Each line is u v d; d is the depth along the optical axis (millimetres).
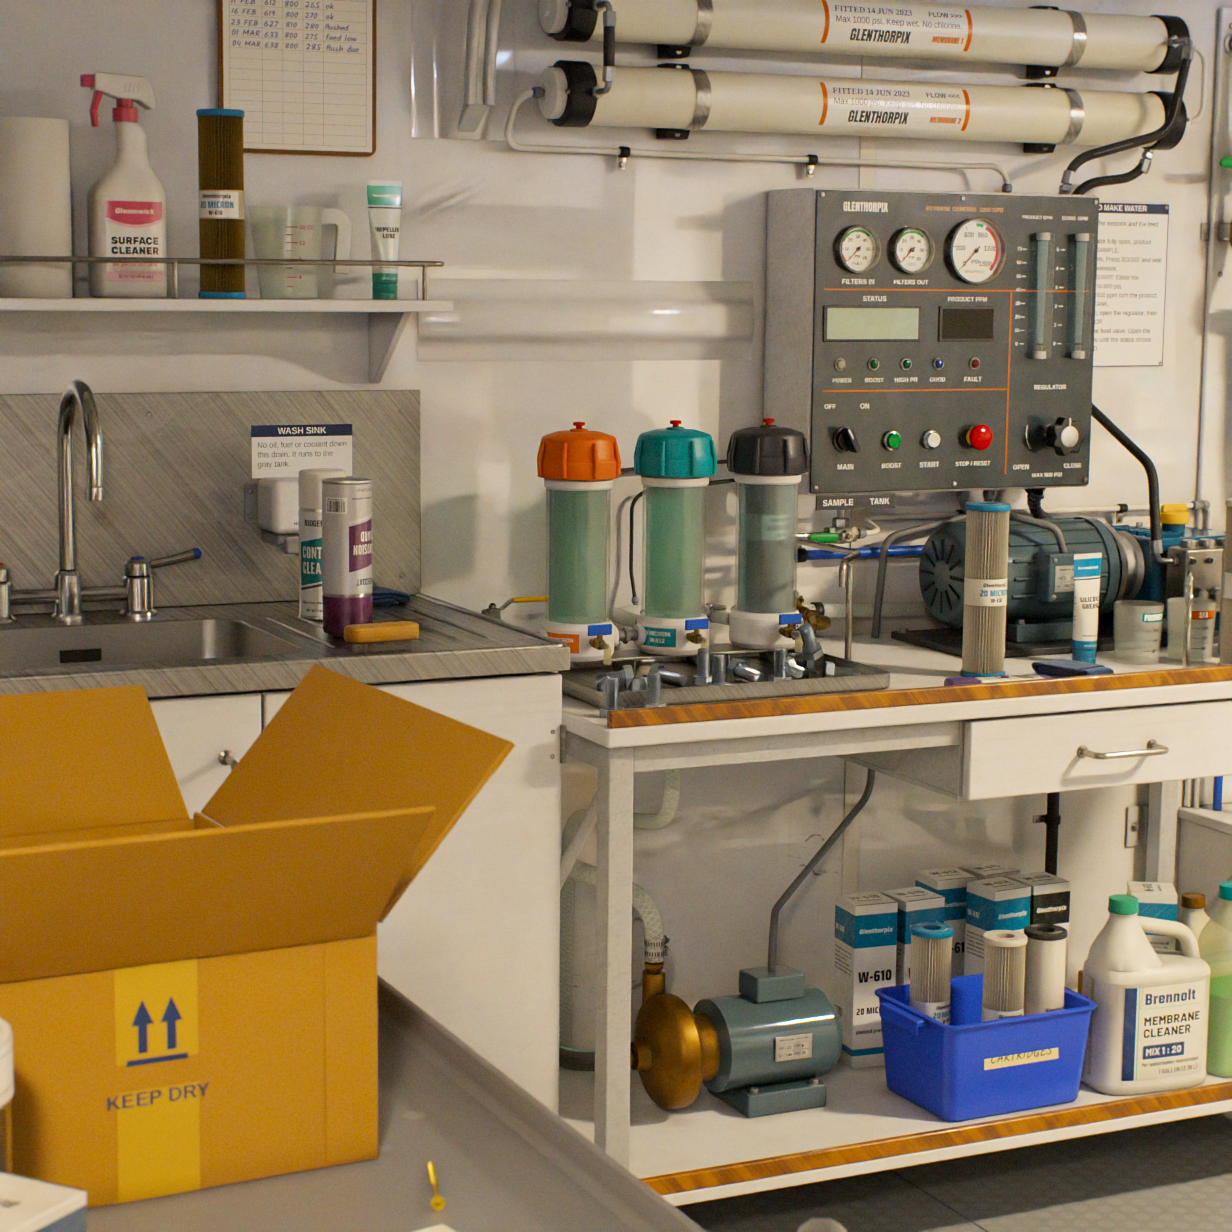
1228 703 3459
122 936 1316
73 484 3224
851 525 3839
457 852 3030
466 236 3502
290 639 3086
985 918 3780
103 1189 1359
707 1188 3208
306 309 3238
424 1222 1342
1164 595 3801
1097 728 3365
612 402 3636
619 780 3072
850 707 3181
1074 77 3912
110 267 3167
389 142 3434
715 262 3679
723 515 3741
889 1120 3473
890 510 3869
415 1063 1613
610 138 3579
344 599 3087
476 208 3503
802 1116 3486
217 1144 1388
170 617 3272
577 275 3584
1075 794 4099
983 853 4034
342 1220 1344
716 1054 3454
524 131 3519
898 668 3532
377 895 1376
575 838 3193
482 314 3486
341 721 1635
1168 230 4030
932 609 3754
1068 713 3346
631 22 3446
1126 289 4004
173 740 2854
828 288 3597
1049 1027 3503
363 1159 1434
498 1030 3087
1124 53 3813
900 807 3951
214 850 1274
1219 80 4019
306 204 3394
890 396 3667
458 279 3505
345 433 3447
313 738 1649
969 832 4016
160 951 1344
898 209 3630
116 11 3248
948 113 3684
